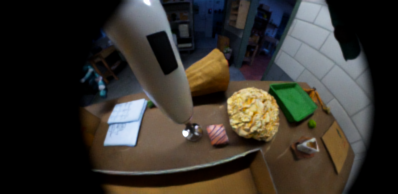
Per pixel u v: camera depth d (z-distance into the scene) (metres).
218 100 0.352
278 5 1.885
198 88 0.277
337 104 0.412
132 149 0.184
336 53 0.338
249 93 0.250
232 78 1.955
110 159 0.138
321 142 0.291
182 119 0.123
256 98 0.247
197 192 0.162
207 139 0.255
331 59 0.390
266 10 1.861
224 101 0.353
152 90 0.064
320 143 0.287
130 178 0.133
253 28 2.554
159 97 0.072
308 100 0.428
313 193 0.161
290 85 0.479
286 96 0.438
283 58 0.863
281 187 0.185
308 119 0.367
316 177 0.196
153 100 0.077
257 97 0.243
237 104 0.241
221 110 0.325
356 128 0.268
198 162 0.211
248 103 0.240
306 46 0.560
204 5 2.602
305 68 0.641
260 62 2.871
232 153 0.240
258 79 2.115
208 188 0.172
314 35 0.449
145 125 0.239
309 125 0.327
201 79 0.267
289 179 0.200
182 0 1.278
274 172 0.214
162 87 0.067
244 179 0.196
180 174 0.181
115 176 0.116
